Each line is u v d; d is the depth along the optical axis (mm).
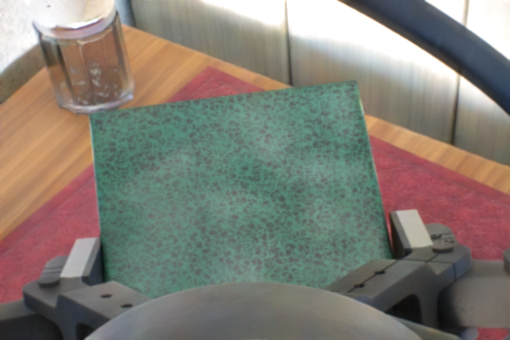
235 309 208
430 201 676
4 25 753
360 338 203
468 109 747
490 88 195
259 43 804
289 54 801
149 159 346
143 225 338
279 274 328
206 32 825
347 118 346
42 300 294
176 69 757
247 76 750
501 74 194
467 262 299
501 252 652
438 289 287
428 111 768
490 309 297
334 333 202
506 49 689
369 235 331
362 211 334
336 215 334
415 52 731
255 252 331
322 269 328
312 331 200
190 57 763
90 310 271
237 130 347
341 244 330
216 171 342
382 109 791
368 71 768
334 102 349
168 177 343
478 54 192
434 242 324
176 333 201
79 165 712
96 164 347
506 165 770
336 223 333
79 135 726
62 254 666
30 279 656
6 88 785
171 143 347
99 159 347
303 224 334
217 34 821
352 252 329
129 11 859
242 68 757
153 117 351
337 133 344
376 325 213
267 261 330
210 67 749
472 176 692
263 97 351
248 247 332
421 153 704
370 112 800
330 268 328
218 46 831
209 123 349
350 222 333
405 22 188
